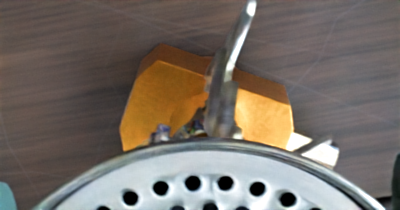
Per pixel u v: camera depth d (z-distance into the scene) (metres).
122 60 0.176
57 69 0.177
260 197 0.088
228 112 0.118
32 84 0.178
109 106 0.179
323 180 0.087
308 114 0.179
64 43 0.175
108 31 0.174
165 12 0.173
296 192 0.087
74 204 0.088
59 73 0.177
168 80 0.157
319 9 0.172
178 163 0.087
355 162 0.183
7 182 0.185
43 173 0.184
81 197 0.088
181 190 0.088
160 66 0.156
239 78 0.164
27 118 0.181
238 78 0.163
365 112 0.179
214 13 0.173
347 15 0.173
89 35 0.175
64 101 0.179
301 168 0.083
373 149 0.182
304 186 0.087
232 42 0.129
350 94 0.178
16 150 0.183
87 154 0.183
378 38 0.174
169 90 0.158
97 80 0.178
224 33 0.174
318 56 0.176
